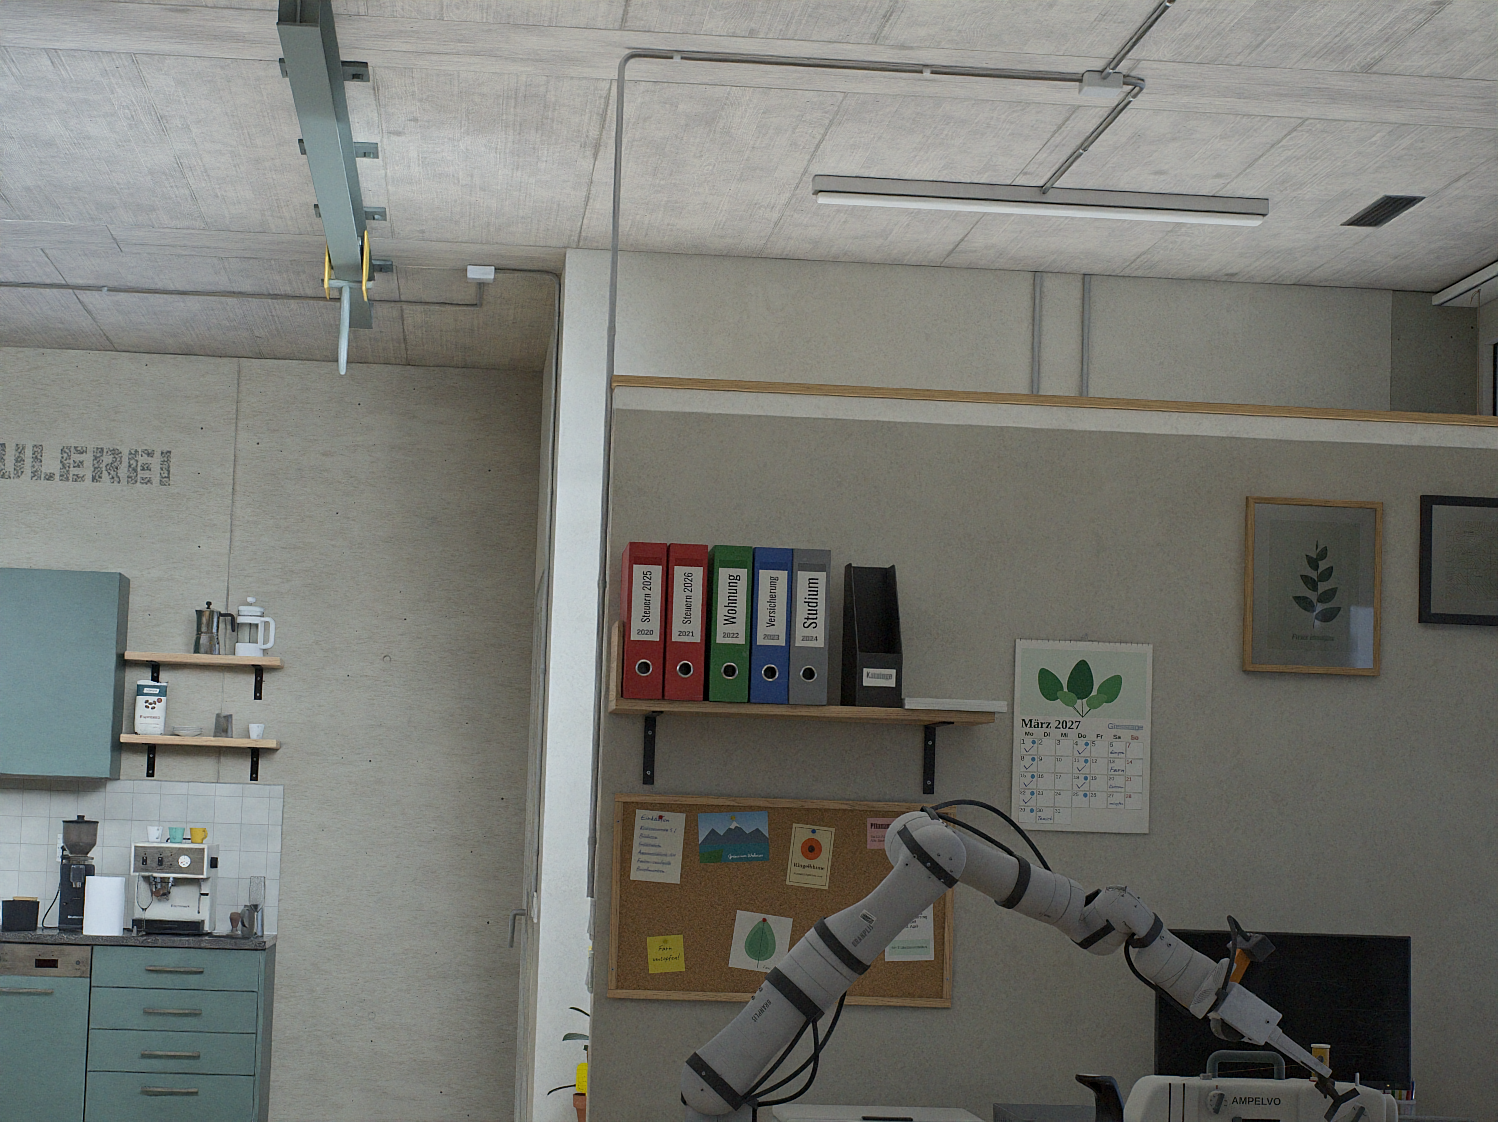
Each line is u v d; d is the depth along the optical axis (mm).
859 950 4099
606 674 6479
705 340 9029
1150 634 6595
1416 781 6623
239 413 11404
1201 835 6569
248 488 11384
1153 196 7960
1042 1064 6496
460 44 6671
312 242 9060
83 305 10357
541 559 10576
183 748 11283
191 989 11150
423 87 7082
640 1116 6408
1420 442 6686
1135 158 7568
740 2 6256
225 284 9847
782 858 6470
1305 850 6587
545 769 8958
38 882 11184
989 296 9119
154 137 7708
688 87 6993
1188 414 6643
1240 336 9181
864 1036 6466
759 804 6470
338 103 7176
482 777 11376
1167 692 6588
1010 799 6537
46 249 9326
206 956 10637
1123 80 6746
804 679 6212
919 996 6473
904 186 7900
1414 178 7684
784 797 6492
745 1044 4098
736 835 6464
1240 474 6643
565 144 7633
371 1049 11256
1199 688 6595
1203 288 9183
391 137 7619
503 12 6392
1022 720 6547
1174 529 6619
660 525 6516
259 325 10662
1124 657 6579
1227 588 6619
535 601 11429
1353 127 7159
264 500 11386
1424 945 6594
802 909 6465
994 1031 6492
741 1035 4102
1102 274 9149
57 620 10932
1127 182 7849
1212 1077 4403
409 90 7116
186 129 7600
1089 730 6559
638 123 7371
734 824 6466
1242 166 7616
